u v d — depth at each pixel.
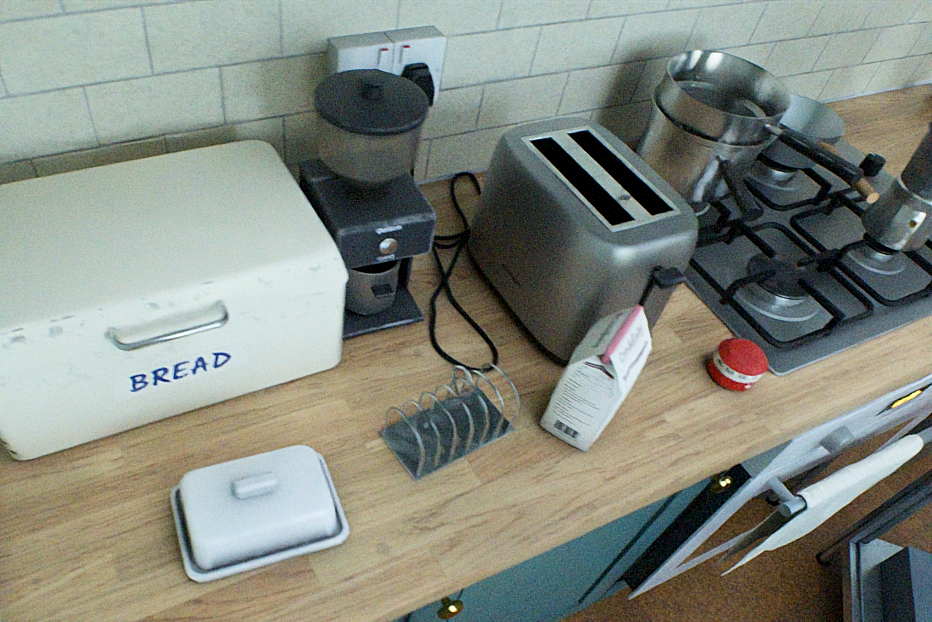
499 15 0.889
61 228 0.661
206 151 0.758
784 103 0.960
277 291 0.678
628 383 0.706
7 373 0.599
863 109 1.380
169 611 0.630
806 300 0.986
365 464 0.747
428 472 0.745
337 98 0.681
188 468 0.720
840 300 0.995
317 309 0.723
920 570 1.500
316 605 0.649
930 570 1.502
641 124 1.183
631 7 0.974
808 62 1.255
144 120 0.786
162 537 0.672
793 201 1.135
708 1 1.029
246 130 0.856
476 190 1.062
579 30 0.966
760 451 0.858
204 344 0.687
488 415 0.736
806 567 1.760
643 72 1.087
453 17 0.862
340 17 0.796
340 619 0.644
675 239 0.741
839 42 1.249
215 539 0.619
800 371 0.906
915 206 0.962
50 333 0.597
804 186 1.167
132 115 0.775
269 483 0.638
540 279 0.816
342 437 0.765
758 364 0.843
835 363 0.923
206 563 0.640
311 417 0.776
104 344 0.626
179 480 0.711
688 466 0.793
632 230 0.735
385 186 0.774
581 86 1.051
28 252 0.638
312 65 0.828
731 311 0.953
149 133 0.801
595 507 0.747
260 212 0.706
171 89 0.773
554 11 0.922
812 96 1.345
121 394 0.688
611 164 0.828
